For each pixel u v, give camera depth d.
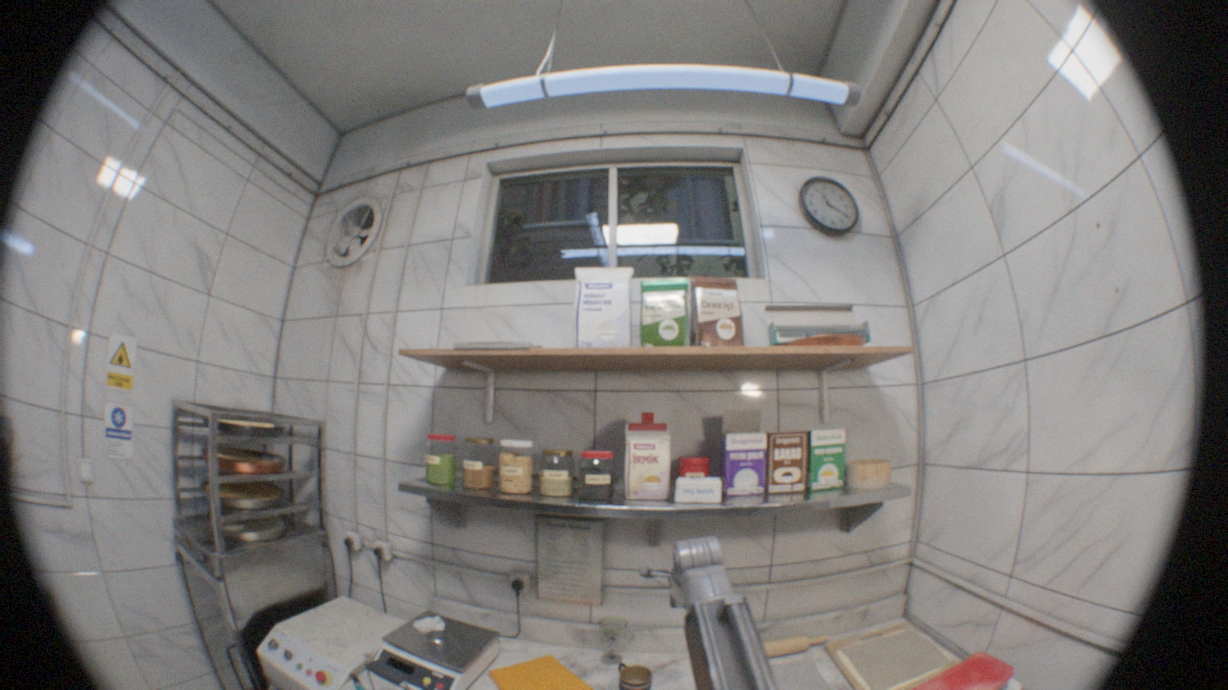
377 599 1.168
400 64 1.319
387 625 0.996
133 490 0.537
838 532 1.006
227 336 1.145
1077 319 0.333
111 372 0.506
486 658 0.838
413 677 0.668
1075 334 0.342
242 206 1.146
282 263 1.468
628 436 1.019
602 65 1.462
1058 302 0.397
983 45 0.371
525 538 1.153
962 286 0.798
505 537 1.161
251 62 0.882
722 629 0.329
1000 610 0.403
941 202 0.838
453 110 1.586
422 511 1.216
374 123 1.687
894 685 0.484
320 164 1.608
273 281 1.418
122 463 0.510
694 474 1.015
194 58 0.538
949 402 0.873
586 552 1.096
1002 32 0.267
